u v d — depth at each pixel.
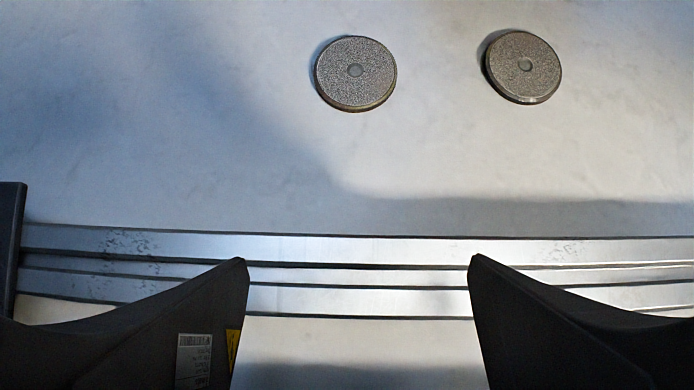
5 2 0.240
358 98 0.211
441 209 0.204
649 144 0.208
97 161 0.213
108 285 0.169
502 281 0.110
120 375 0.067
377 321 0.193
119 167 0.212
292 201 0.206
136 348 0.073
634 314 0.073
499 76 0.212
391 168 0.208
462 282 0.171
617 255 0.166
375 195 0.206
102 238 0.173
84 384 0.057
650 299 0.162
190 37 0.227
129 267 0.176
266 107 0.217
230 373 0.124
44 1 0.238
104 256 0.173
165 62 0.224
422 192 0.205
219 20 0.229
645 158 0.207
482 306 0.128
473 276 0.138
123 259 0.176
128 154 0.213
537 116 0.213
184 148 0.213
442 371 0.187
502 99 0.215
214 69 0.222
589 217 0.201
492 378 0.119
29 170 0.213
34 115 0.220
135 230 0.174
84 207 0.208
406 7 0.228
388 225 0.202
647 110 0.212
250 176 0.209
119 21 0.231
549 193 0.204
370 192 0.206
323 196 0.206
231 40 0.226
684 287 0.162
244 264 0.142
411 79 0.218
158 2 0.233
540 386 0.087
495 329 0.116
